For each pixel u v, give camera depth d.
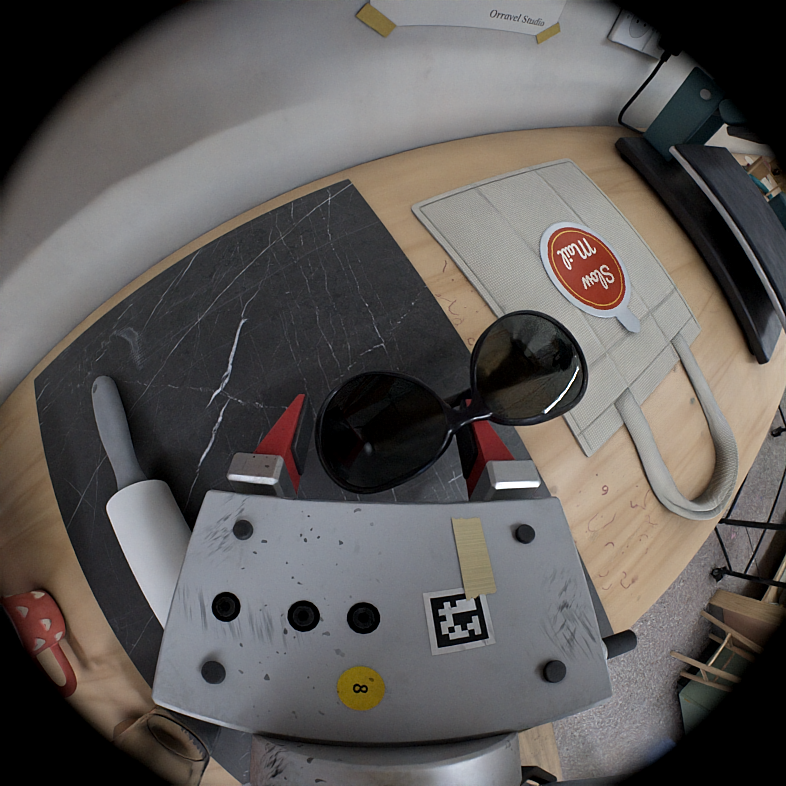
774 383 0.270
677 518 0.224
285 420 0.122
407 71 0.185
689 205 0.276
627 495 0.225
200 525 0.078
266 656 0.055
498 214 0.266
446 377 0.231
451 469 0.219
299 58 0.140
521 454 0.224
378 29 0.136
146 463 0.204
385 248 0.249
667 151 0.280
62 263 0.162
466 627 0.064
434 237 0.257
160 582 0.134
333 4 0.106
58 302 0.187
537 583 0.072
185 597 0.062
